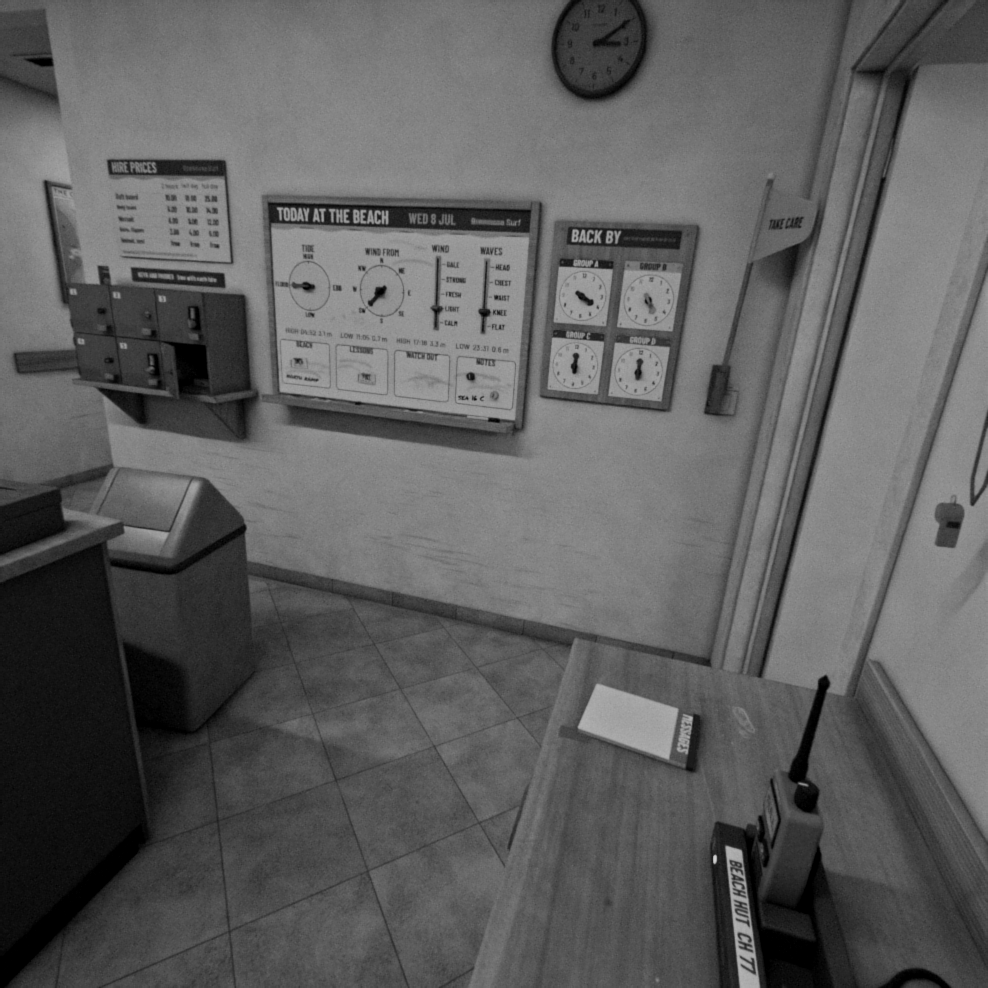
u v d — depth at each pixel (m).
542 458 2.343
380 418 2.499
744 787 0.683
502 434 2.362
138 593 1.737
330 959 1.280
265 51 2.190
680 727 0.765
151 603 1.740
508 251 2.129
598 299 2.086
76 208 2.631
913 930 0.533
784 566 1.901
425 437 2.464
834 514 1.770
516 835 0.600
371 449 2.556
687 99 1.857
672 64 1.841
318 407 2.402
